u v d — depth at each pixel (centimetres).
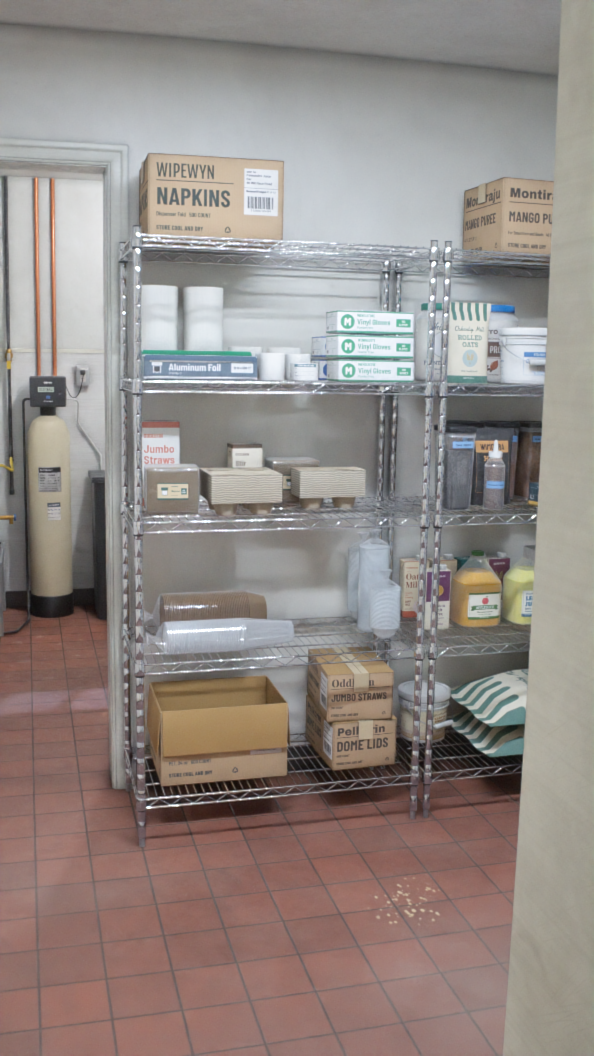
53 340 572.8
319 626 341.4
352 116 329.7
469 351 315.9
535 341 314.1
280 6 282.5
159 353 300.4
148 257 320.5
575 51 45.6
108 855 298.2
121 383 320.6
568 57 46.2
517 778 359.6
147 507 299.5
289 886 282.5
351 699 322.7
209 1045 214.5
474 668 373.6
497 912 270.1
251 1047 214.2
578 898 47.4
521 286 354.3
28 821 319.1
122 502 326.8
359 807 334.3
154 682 333.8
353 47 319.1
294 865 294.6
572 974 48.0
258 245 294.6
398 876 289.0
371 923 264.1
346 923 263.9
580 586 46.7
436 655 317.8
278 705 315.1
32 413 579.2
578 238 46.0
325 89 326.1
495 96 340.9
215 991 233.7
